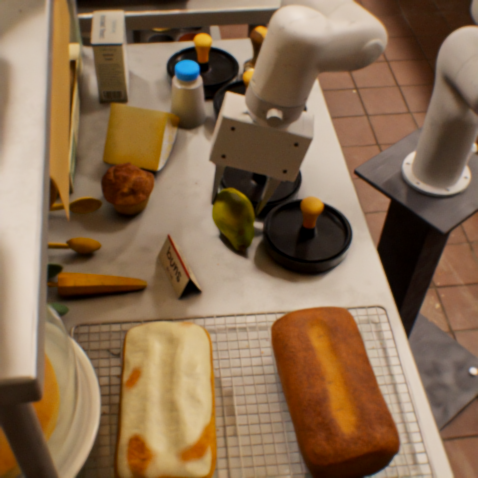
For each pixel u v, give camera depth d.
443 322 2.123
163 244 1.076
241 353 0.989
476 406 1.952
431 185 1.408
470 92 1.181
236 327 0.990
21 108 0.597
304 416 0.837
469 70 1.185
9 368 0.443
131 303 1.036
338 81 2.834
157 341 0.889
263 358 0.985
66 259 1.083
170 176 1.201
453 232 2.350
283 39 0.855
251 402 0.942
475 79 1.172
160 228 1.128
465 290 2.201
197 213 1.150
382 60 2.930
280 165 1.002
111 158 1.175
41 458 0.567
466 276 2.235
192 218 1.143
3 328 0.461
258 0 1.546
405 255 1.564
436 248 1.576
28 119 0.589
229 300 1.044
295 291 1.059
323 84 2.819
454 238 2.334
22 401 0.456
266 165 1.004
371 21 0.897
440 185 1.404
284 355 0.888
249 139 0.974
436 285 2.209
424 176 1.403
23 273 0.489
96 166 1.210
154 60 1.401
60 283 1.017
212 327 1.014
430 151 1.357
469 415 1.935
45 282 0.511
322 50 0.866
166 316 1.023
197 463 0.796
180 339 0.887
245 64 1.378
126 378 0.864
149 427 0.811
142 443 0.800
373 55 0.914
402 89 2.814
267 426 0.921
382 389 0.960
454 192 1.403
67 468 0.760
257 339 0.983
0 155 0.561
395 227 1.541
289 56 0.864
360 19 0.893
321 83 2.822
